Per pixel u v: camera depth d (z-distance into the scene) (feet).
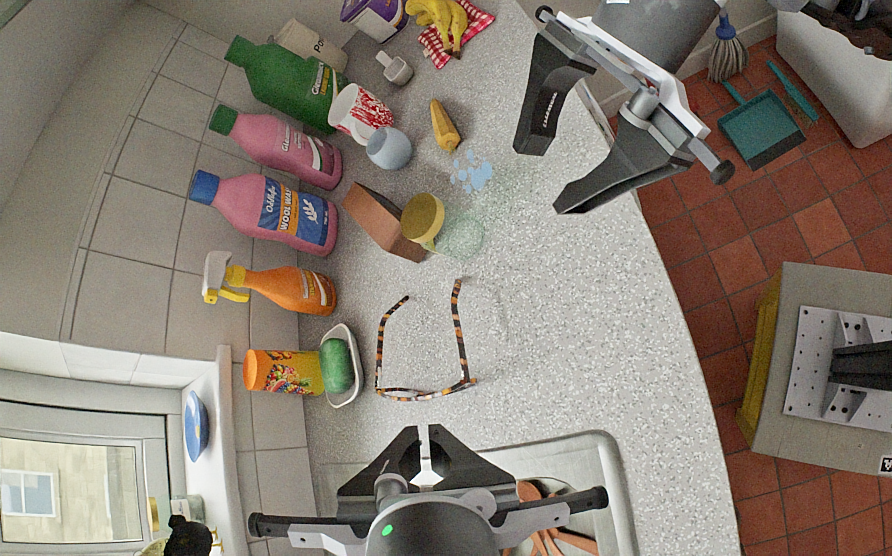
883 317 1.230
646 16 0.427
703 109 3.476
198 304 1.744
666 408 0.896
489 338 1.319
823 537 1.900
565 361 1.121
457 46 1.704
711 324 3.153
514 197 1.368
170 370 1.732
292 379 1.758
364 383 1.707
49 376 1.471
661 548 0.793
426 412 1.434
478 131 1.556
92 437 1.618
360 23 2.105
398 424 1.517
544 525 0.484
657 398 0.919
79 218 1.291
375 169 2.005
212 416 1.649
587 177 0.642
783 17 2.261
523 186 1.351
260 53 1.884
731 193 3.193
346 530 0.459
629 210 1.075
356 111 1.779
